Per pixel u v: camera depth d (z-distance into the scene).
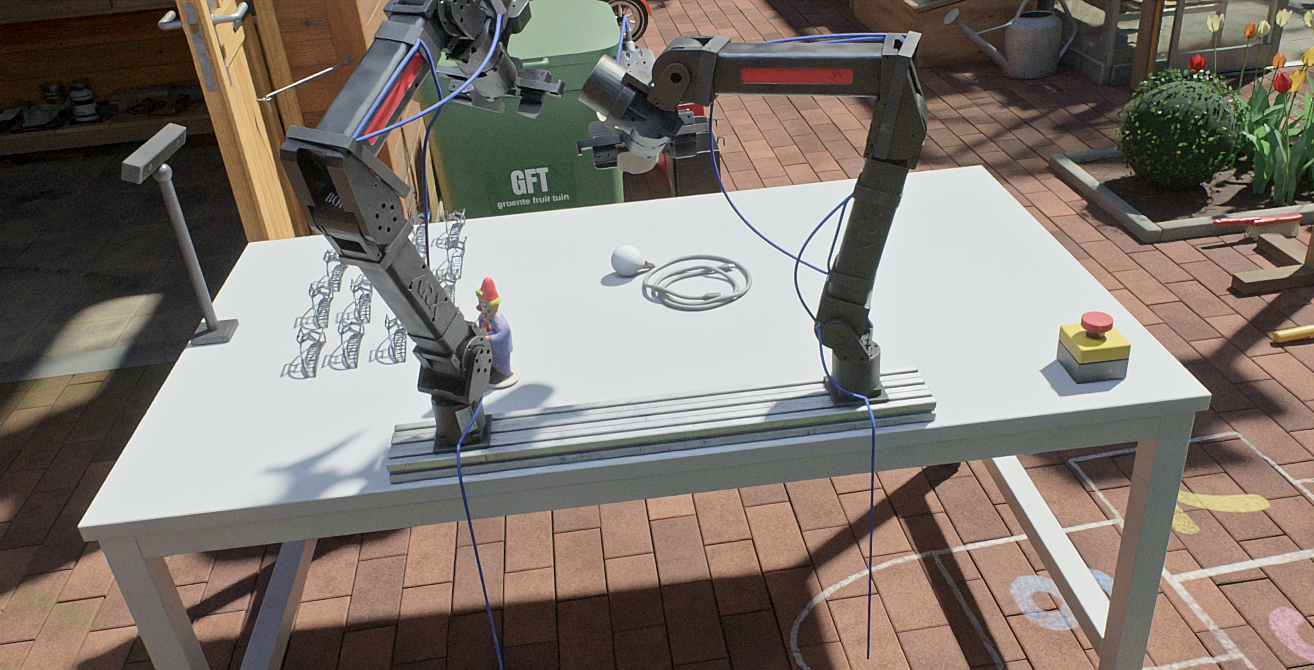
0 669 2.073
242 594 2.208
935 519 2.251
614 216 2.010
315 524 1.343
